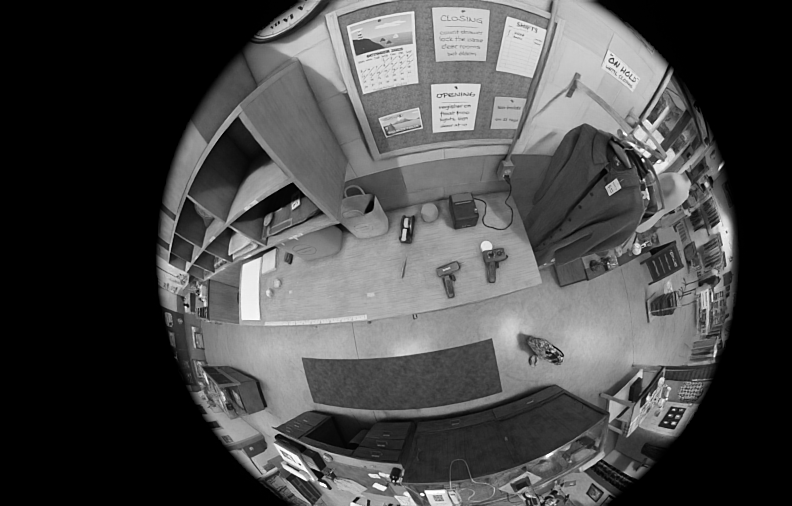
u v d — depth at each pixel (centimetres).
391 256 92.9
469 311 170.9
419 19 15.7
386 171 72.2
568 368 149.0
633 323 158.7
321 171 39.9
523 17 13.1
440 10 13.3
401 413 136.2
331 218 47.6
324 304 84.0
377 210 78.2
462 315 169.7
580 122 53.1
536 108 48.2
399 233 96.8
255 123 11.9
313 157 35.1
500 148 71.2
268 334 149.9
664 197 50.5
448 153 70.3
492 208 102.3
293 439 54.8
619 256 134.5
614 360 145.3
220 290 101.9
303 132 28.5
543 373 149.4
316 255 86.1
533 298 174.6
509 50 26.2
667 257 131.4
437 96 42.5
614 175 40.8
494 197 104.7
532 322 167.0
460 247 94.7
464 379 149.8
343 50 18.5
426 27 18.7
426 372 151.7
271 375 130.5
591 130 43.7
